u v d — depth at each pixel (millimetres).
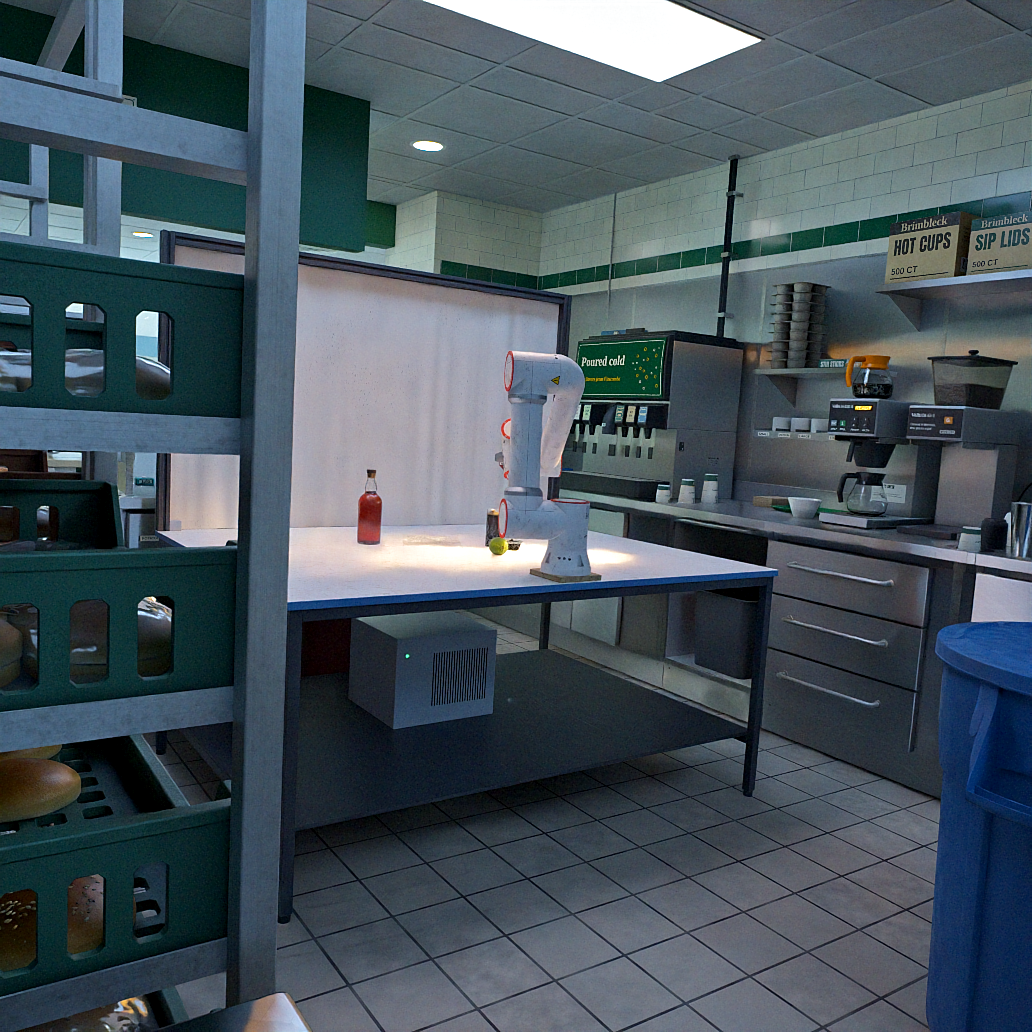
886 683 3334
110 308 503
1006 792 1707
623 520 4536
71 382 543
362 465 3602
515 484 2602
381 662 3053
